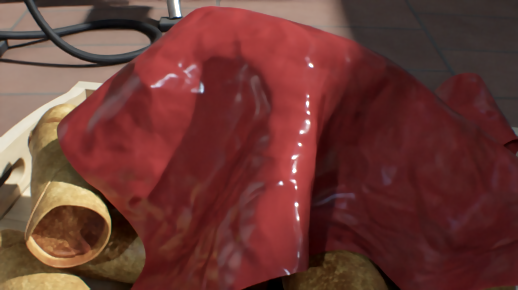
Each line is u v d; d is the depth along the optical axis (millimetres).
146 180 351
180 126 343
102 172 347
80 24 804
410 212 360
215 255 295
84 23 807
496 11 911
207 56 333
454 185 376
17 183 487
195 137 343
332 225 324
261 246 278
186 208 349
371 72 343
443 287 323
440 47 783
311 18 854
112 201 359
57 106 437
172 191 353
